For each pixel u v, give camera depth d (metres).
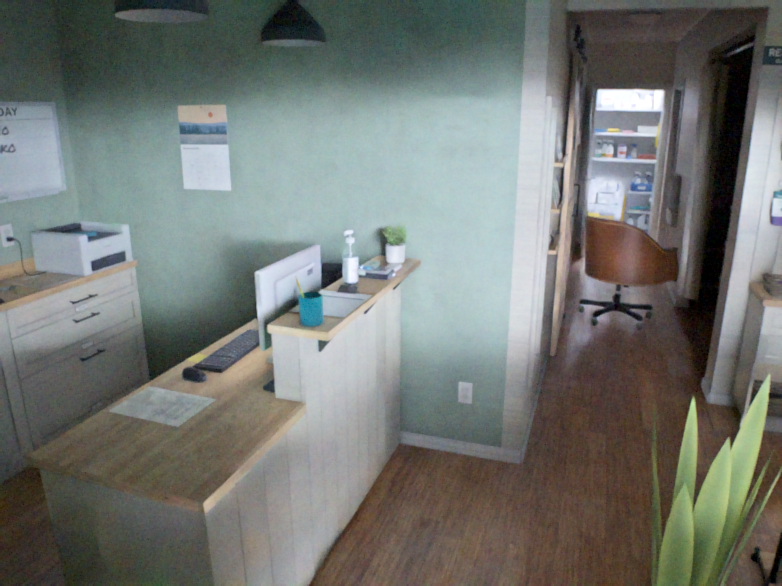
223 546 1.661
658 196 7.749
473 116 2.687
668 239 6.569
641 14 5.132
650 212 7.889
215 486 1.619
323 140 2.953
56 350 3.057
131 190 3.421
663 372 4.149
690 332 4.904
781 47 3.068
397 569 2.360
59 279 3.099
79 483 1.729
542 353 3.960
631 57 7.418
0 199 3.038
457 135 2.733
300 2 2.798
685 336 4.816
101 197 3.508
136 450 1.789
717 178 5.850
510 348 2.932
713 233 5.885
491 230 2.803
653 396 3.797
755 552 2.352
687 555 1.490
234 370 2.355
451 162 2.777
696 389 3.887
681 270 5.205
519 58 2.555
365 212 2.985
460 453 3.170
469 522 2.636
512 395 2.997
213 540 1.610
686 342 4.690
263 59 2.938
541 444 3.258
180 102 3.157
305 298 1.988
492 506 2.743
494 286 2.873
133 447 1.805
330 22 2.779
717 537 1.488
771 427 3.346
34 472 2.973
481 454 3.131
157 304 3.588
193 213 3.323
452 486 2.895
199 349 3.576
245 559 1.784
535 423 3.481
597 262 4.964
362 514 2.691
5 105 3.039
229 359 2.395
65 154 3.450
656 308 5.511
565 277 5.102
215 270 3.379
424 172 2.832
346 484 2.544
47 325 2.981
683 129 6.098
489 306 2.909
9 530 2.542
